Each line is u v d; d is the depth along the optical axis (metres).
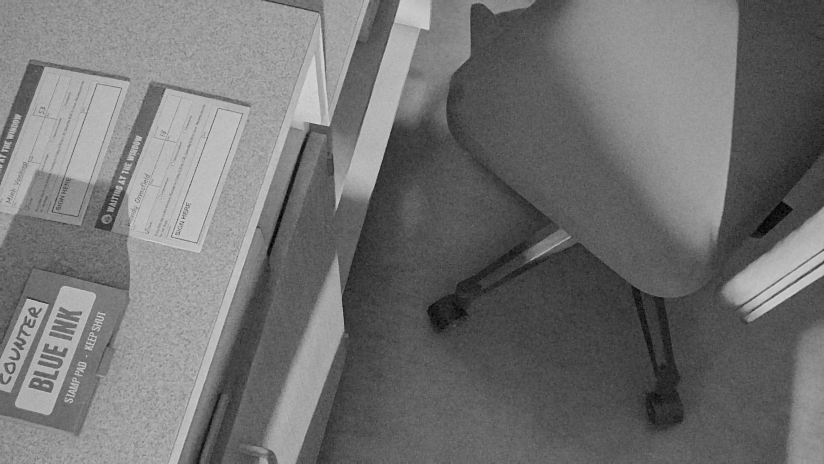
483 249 2.157
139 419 0.899
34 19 1.043
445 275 2.134
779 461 2.010
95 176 0.981
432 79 2.301
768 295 1.488
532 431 2.021
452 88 1.710
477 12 2.366
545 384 2.056
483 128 1.677
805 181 2.228
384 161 2.226
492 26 2.354
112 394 0.907
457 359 2.071
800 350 2.091
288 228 1.206
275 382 1.306
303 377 1.515
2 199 0.971
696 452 2.013
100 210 0.969
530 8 1.772
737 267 1.522
